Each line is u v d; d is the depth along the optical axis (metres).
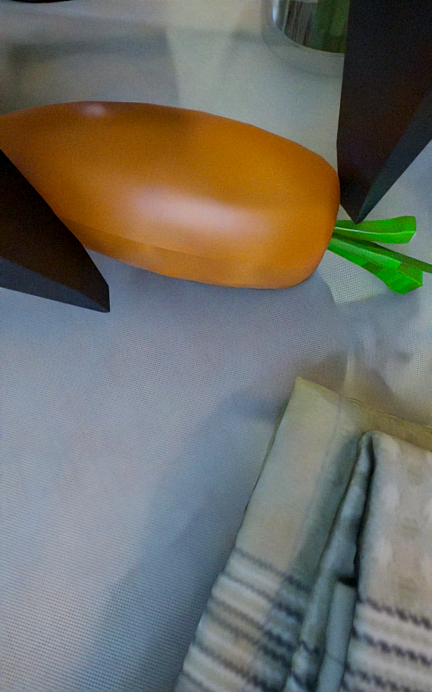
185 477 0.087
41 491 0.086
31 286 0.072
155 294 0.108
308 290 0.107
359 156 0.075
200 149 0.074
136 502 0.085
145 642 0.075
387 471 0.066
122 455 0.089
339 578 0.065
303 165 0.077
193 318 0.104
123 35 0.163
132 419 0.093
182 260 0.085
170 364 0.099
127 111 0.078
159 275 0.110
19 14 0.173
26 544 0.082
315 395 0.080
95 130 0.076
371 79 0.065
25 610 0.077
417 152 0.066
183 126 0.075
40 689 0.072
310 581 0.067
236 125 0.078
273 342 0.100
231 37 0.159
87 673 0.073
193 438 0.090
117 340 0.102
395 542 0.062
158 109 0.079
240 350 0.100
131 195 0.076
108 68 0.153
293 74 0.147
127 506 0.085
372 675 0.054
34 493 0.086
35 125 0.080
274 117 0.137
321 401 0.079
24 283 0.071
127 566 0.080
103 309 0.093
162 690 0.071
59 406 0.095
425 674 0.055
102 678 0.072
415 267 0.093
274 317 0.104
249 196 0.075
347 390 0.094
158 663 0.073
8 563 0.081
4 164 0.073
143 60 0.155
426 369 0.096
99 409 0.094
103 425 0.092
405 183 0.122
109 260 0.113
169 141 0.074
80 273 0.084
